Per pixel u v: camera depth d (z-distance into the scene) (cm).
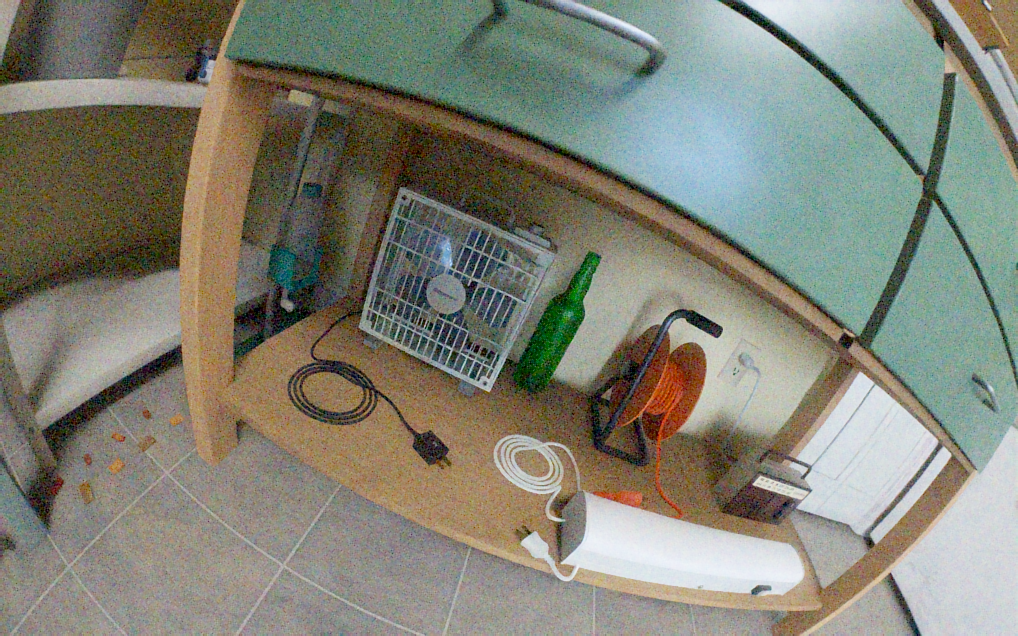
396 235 61.4
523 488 47.7
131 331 39.2
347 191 76.7
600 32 15.6
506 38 16.5
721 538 42.0
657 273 72.3
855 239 16.3
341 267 83.6
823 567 66.1
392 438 46.5
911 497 70.5
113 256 48.7
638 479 59.2
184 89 27.8
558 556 39.2
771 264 18.3
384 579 39.5
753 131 15.9
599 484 54.5
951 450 20.6
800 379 73.8
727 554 39.2
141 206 53.6
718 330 56.4
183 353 32.4
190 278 28.3
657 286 73.2
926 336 16.6
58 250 33.4
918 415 20.6
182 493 33.6
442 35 16.8
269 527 37.8
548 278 76.6
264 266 76.9
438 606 39.0
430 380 61.8
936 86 9.7
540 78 17.1
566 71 16.8
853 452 80.2
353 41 17.4
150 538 25.3
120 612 14.8
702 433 83.4
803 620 39.3
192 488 35.2
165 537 27.0
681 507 55.7
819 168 15.6
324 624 30.1
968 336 15.1
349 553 40.7
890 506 82.3
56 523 15.3
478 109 18.2
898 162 13.5
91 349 31.1
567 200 70.4
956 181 11.8
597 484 54.4
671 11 14.3
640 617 45.8
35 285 28.0
